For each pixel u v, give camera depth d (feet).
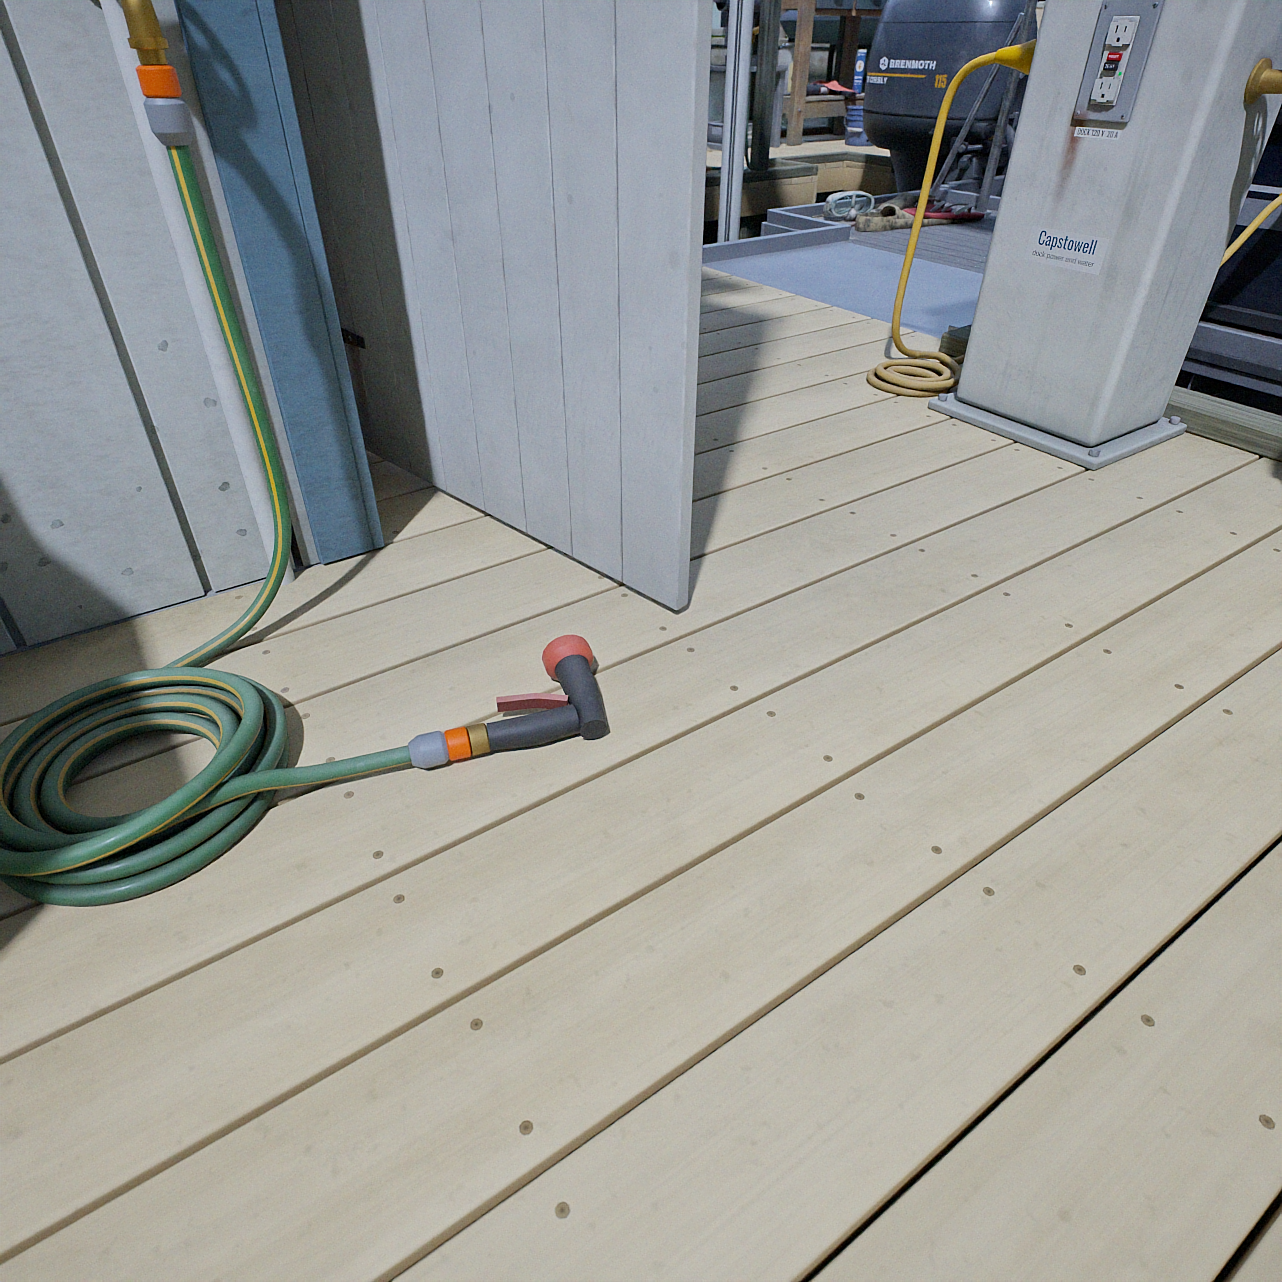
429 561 3.670
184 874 2.277
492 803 2.523
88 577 3.160
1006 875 2.310
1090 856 2.364
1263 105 3.816
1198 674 3.032
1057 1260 1.587
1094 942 2.141
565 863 2.342
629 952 2.116
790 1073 1.871
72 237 2.648
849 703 2.900
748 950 2.121
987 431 4.867
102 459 2.996
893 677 3.016
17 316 2.666
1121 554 3.726
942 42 11.150
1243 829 2.444
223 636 3.072
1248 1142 1.756
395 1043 1.925
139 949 2.121
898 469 4.445
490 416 3.592
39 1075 1.866
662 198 2.499
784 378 5.603
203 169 2.754
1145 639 3.206
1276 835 2.436
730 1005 2.001
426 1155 1.734
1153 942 2.141
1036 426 4.713
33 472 2.896
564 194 2.760
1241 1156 1.734
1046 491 4.235
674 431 2.875
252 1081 1.856
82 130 2.539
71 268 2.684
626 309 2.788
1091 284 4.207
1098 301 4.207
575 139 2.631
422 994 2.023
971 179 11.722
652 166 2.475
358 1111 1.804
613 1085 1.849
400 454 4.286
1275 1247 1.605
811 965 2.087
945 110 4.885
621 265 2.721
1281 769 2.643
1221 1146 1.750
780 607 3.381
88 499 3.033
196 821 2.320
